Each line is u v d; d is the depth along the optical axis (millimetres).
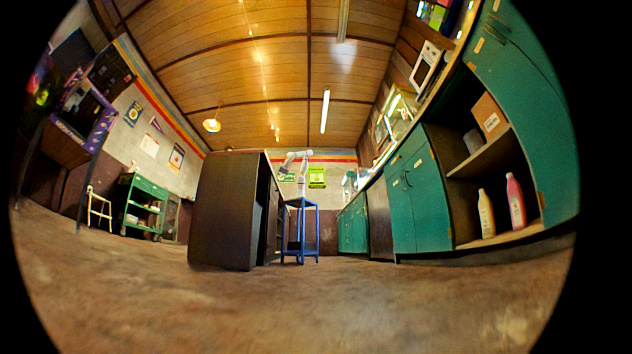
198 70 2063
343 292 520
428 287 373
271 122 3489
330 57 1985
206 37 1525
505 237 235
